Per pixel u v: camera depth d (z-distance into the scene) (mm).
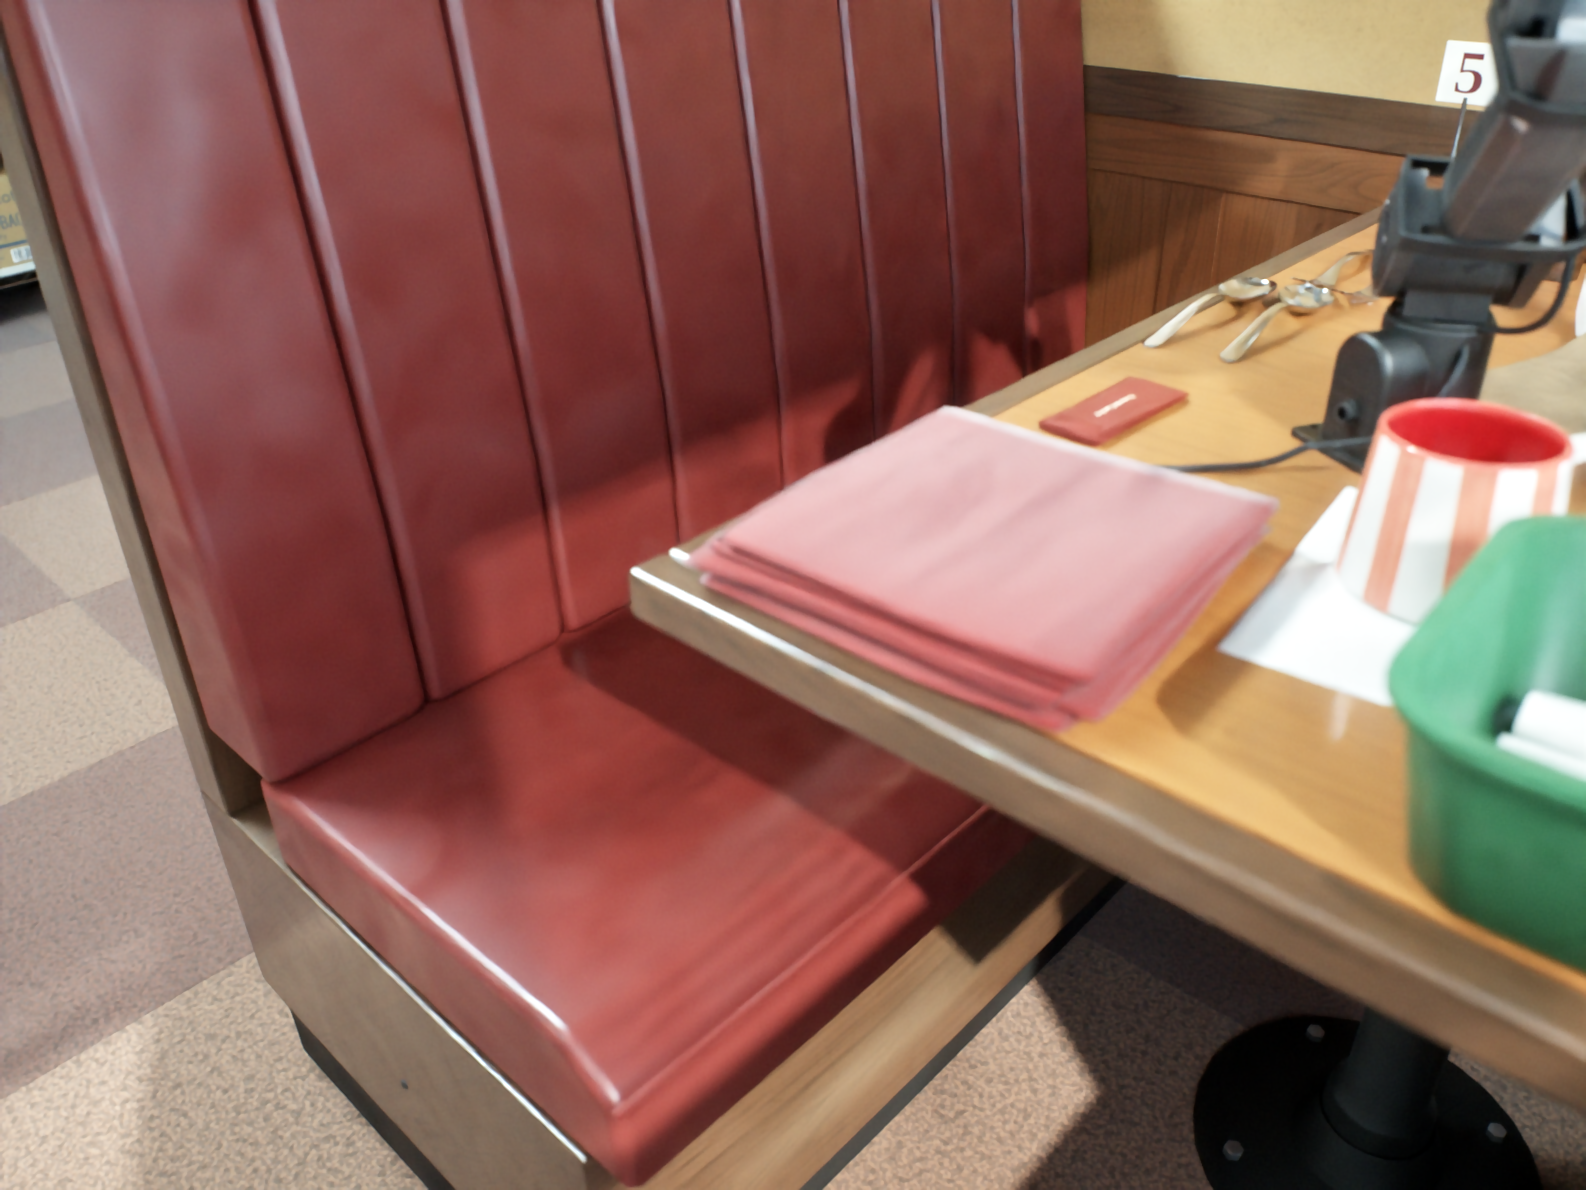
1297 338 948
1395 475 583
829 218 1271
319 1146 1202
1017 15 1429
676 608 638
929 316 1421
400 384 968
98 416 913
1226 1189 1137
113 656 1967
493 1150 927
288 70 856
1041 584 571
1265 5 1377
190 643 982
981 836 978
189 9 800
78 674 1924
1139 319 1640
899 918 922
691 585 641
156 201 811
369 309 936
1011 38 1425
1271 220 1468
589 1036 759
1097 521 625
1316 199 1419
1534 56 491
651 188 1102
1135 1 1478
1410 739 415
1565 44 483
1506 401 833
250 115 843
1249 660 573
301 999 1173
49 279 874
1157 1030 1307
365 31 888
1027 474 673
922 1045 1135
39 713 1835
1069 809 500
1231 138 1460
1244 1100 1216
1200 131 1483
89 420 934
